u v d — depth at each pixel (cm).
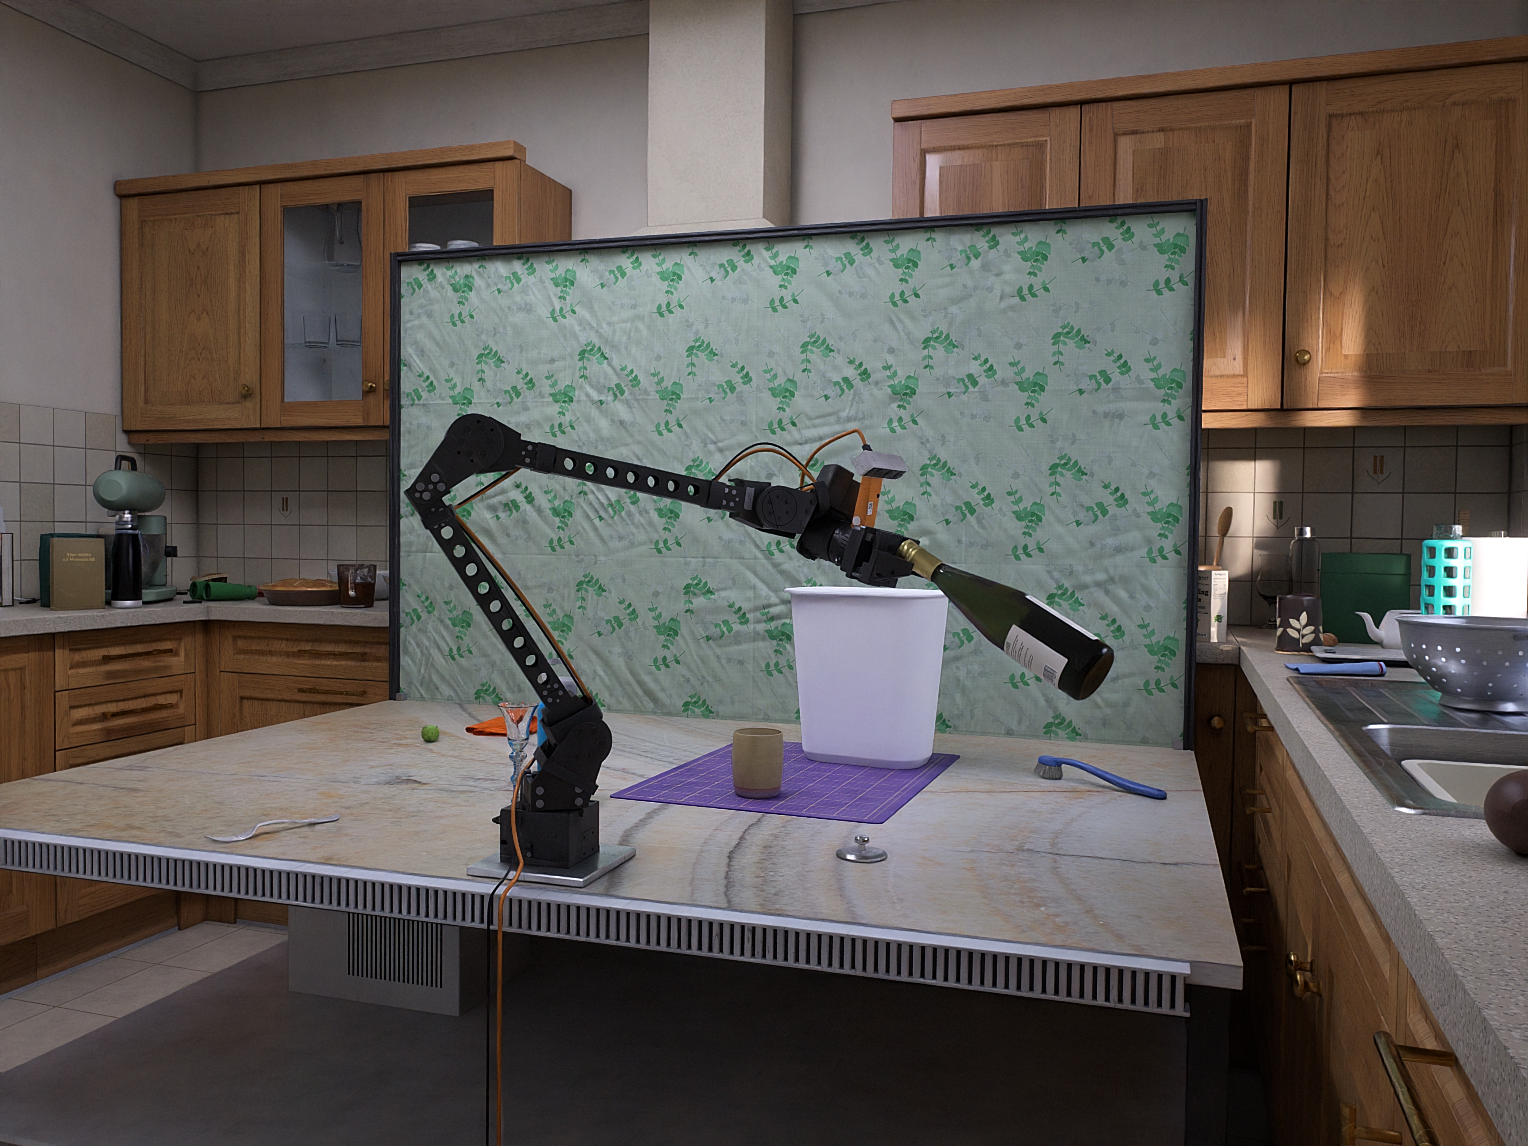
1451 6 287.4
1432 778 136.7
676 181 324.3
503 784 202.8
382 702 295.9
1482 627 153.2
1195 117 276.2
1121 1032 220.3
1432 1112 83.9
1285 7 298.8
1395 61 260.9
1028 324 252.5
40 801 186.1
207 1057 205.1
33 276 349.3
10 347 343.0
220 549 406.7
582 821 152.2
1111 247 247.0
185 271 369.2
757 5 315.7
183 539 403.8
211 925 343.1
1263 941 223.2
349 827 172.5
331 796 192.1
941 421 258.5
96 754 303.8
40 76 350.0
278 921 340.8
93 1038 212.1
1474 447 287.8
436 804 187.5
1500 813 83.8
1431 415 264.6
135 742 315.2
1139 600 247.4
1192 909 139.5
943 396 258.2
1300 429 299.7
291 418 358.1
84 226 365.3
